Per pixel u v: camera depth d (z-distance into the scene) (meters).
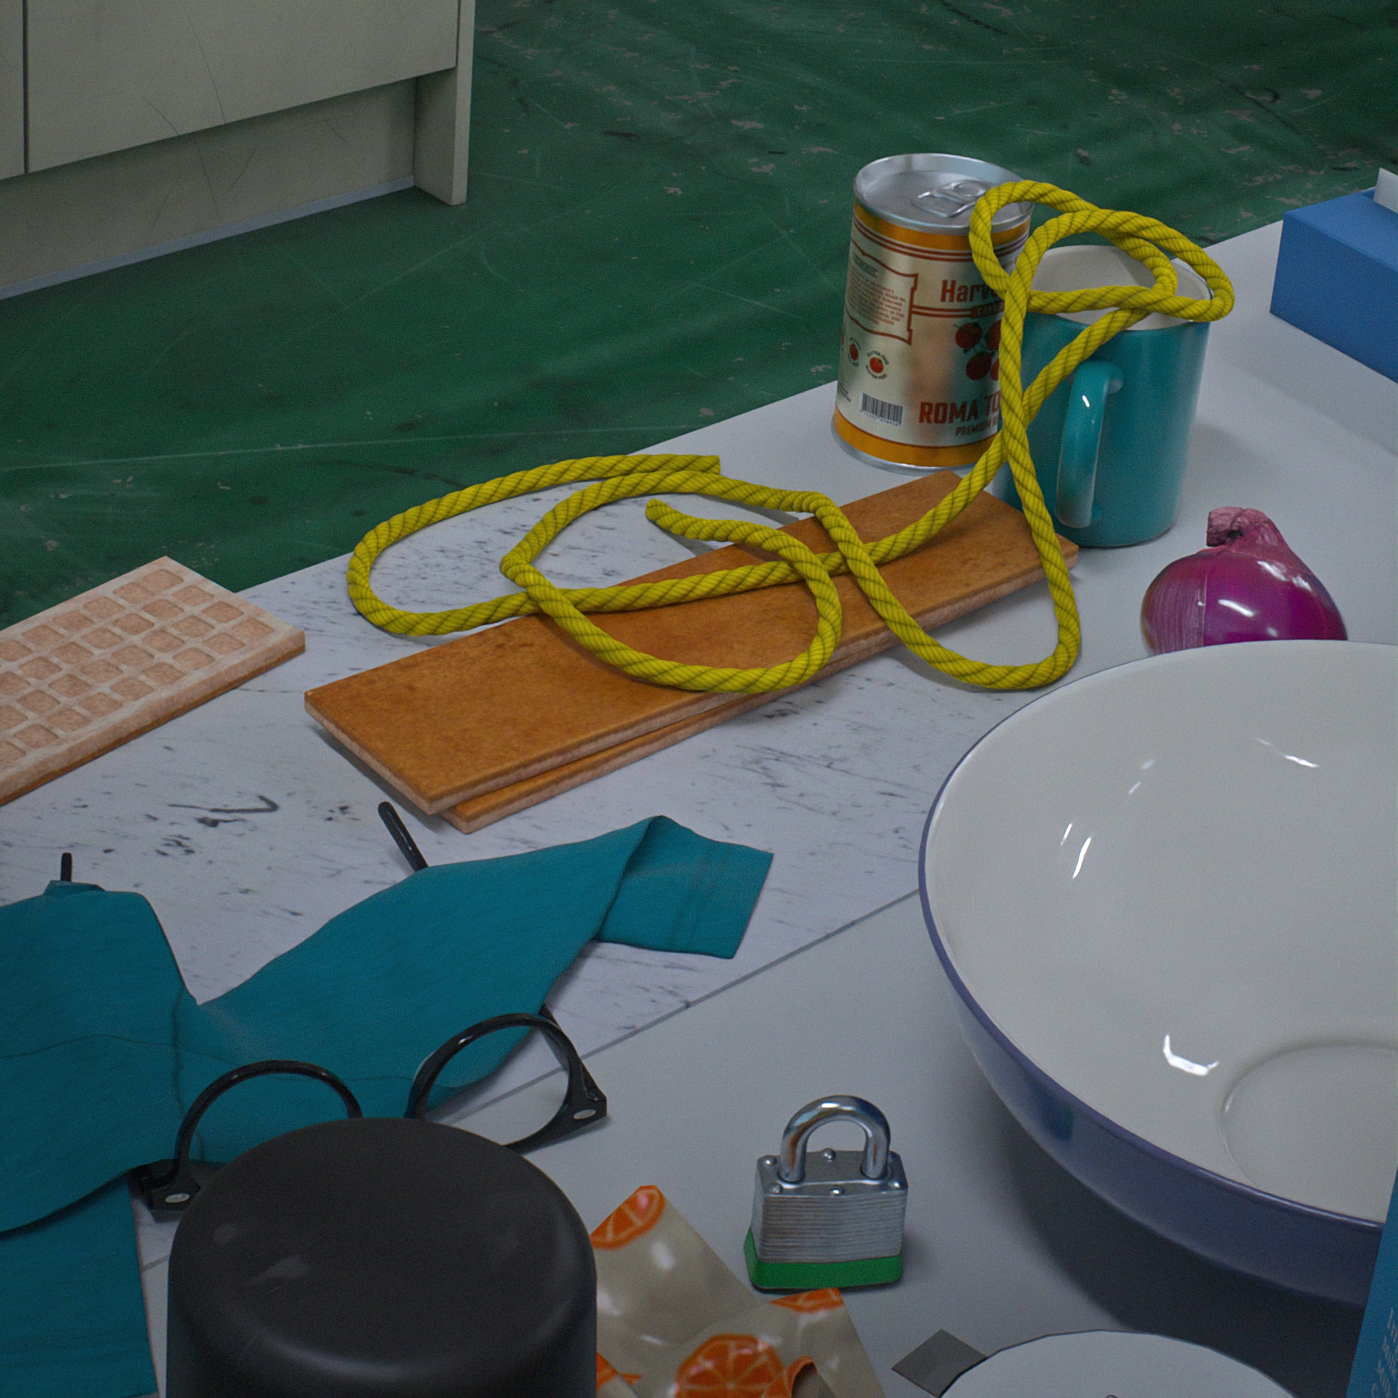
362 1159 0.522
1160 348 1.248
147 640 1.135
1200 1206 0.803
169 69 3.028
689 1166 0.923
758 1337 0.800
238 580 2.629
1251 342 1.469
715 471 1.304
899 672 1.181
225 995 0.965
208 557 2.657
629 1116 0.941
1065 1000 0.950
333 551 2.687
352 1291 0.493
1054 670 1.183
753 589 1.190
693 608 1.174
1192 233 3.455
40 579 2.597
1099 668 1.199
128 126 3.016
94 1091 0.893
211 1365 0.485
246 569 2.646
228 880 1.024
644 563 1.236
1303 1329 0.879
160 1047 0.914
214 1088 0.866
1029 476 1.228
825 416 1.366
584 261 3.254
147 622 1.146
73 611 1.146
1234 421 1.395
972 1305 0.879
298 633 1.149
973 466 1.330
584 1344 0.503
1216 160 3.649
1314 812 1.034
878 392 1.317
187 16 3.023
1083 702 1.005
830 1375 0.797
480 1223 0.511
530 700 1.107
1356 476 1.358
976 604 1.211
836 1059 0.975
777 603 1.182
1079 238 3.417
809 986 1.007
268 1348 0.481
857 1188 0.868
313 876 1.031
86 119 2.978
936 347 1.303
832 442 1.345
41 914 0.959
